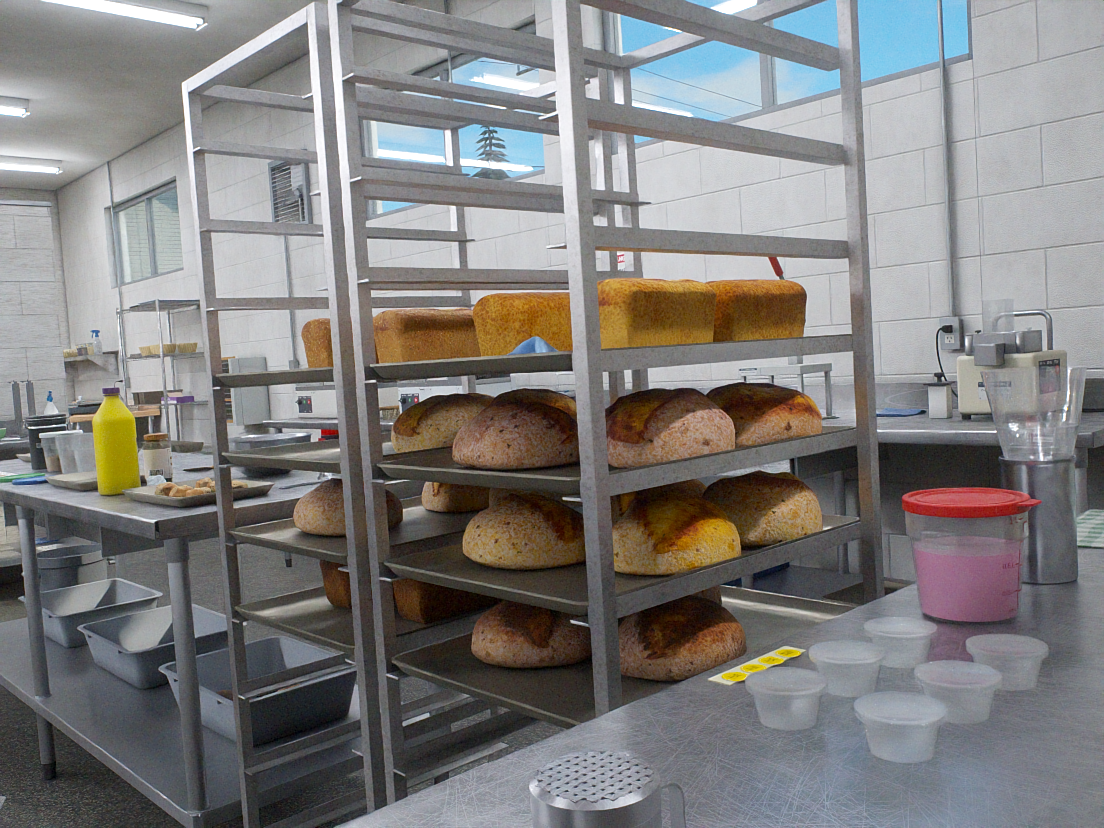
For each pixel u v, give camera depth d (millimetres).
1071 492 1177
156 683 2956
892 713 809
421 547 1703
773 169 4007
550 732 3060
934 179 3519
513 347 1513
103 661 3146
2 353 5961
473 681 1477
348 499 1588
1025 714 789
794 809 654
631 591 1254
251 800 1989
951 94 3449
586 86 4737
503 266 5300
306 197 6703
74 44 6135
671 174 4399
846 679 896
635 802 487
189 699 2071
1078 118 3156
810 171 3883
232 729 2445
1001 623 1036
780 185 3989
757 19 1687
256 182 7285
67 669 3204
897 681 883
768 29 1449
